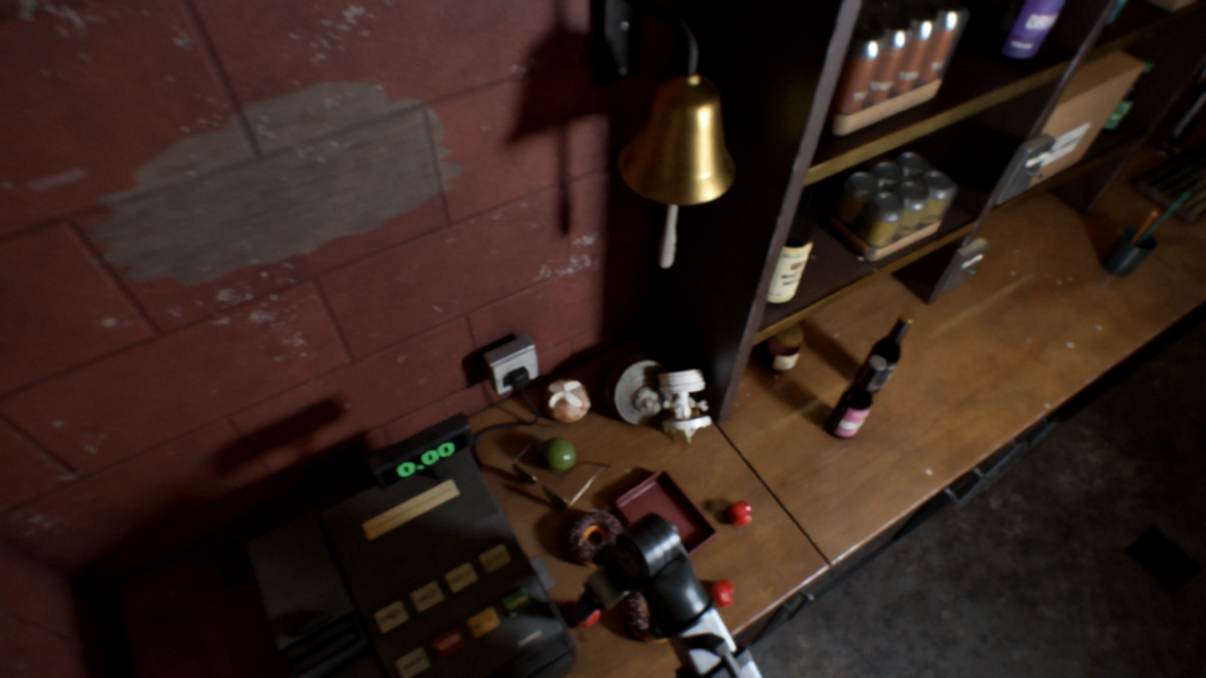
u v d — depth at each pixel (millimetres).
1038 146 1227
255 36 685
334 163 834
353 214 901
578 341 1422
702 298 1234
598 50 930
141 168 714
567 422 1375
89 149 675
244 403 1032
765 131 899
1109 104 1387
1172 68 1518
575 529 1209
